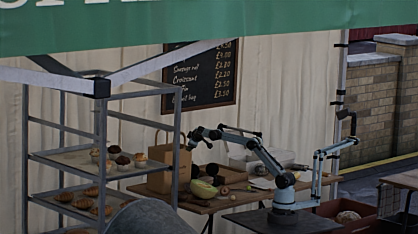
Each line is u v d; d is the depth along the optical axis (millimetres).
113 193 5571
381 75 9739
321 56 7133
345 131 9486
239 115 6629
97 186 5543
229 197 5788
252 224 5278
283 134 6966
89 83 1862
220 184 6049
